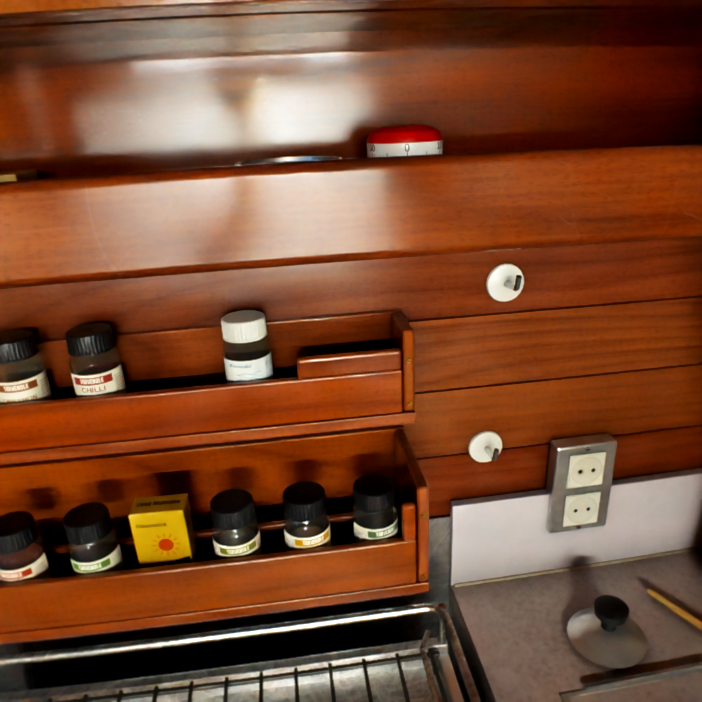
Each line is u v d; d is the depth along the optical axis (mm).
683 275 658
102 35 462
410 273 615
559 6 427
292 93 535
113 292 581
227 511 562
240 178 403
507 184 429
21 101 507
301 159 537
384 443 675
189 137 537
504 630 686
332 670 622
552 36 547
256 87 529
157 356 603
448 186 424
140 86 516
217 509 565
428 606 634
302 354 623
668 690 600
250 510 574
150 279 582
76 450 564
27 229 396
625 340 678
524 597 731
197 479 659
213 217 410
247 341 562
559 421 705
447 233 436
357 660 644
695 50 568
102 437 563
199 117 532
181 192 401
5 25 384
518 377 676
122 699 604
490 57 546
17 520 559
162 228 408
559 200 439
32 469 629
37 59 497
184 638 606
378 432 669
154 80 516
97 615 567
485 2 402
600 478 711
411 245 436
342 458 675
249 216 413
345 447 670
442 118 561
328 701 626
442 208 429
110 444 567
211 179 401
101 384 558
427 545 590
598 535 759
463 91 554
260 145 548
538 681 621
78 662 734
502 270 622
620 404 709
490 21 495
